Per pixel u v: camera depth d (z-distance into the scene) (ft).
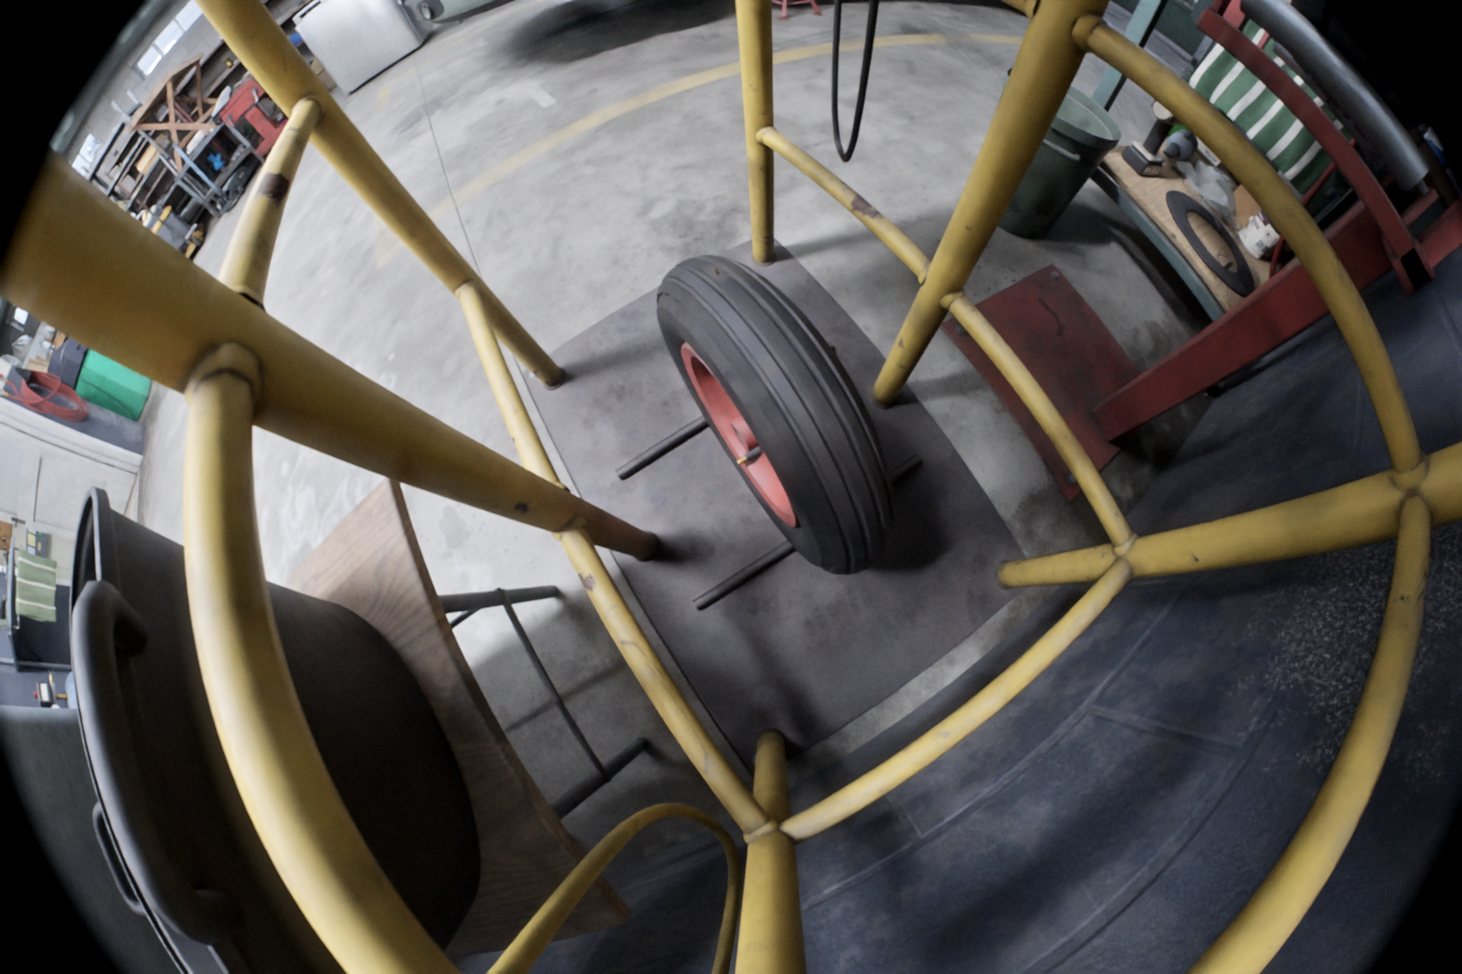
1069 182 1.895
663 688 1.143
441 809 0.691
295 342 0.338
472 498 0.804
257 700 0.170
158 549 0.304
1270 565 0.743
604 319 2.524
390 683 0.775
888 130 2.837
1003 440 2.264
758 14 0.968
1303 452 0.846
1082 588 1.844
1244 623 0.712
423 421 0.613
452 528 2.338
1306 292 0.595
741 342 1.026
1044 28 0.389
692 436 2.340
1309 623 0.467
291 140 0.375
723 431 1.965
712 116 2.956
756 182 1.885
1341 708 0.244
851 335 2.412
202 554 0.176
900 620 2.101
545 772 2.041
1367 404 0.492
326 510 2.435
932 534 2.173
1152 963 0.232
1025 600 2.088
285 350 0.319
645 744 2.015
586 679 2.138
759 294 1.034
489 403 2.482
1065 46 0.396
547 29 3.972
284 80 0.331
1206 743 0.560
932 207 2.624
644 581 2.206
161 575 0.279
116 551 0.180
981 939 0.558
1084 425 2.234
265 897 0.174
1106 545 1.283
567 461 2.354
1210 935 0.187
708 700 2.076
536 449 1.305
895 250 1.420
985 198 0.898
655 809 0.994
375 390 0.500
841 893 0.994
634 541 1.848
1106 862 0.526
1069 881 0.554
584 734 2.079
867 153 2.768
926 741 1.086
